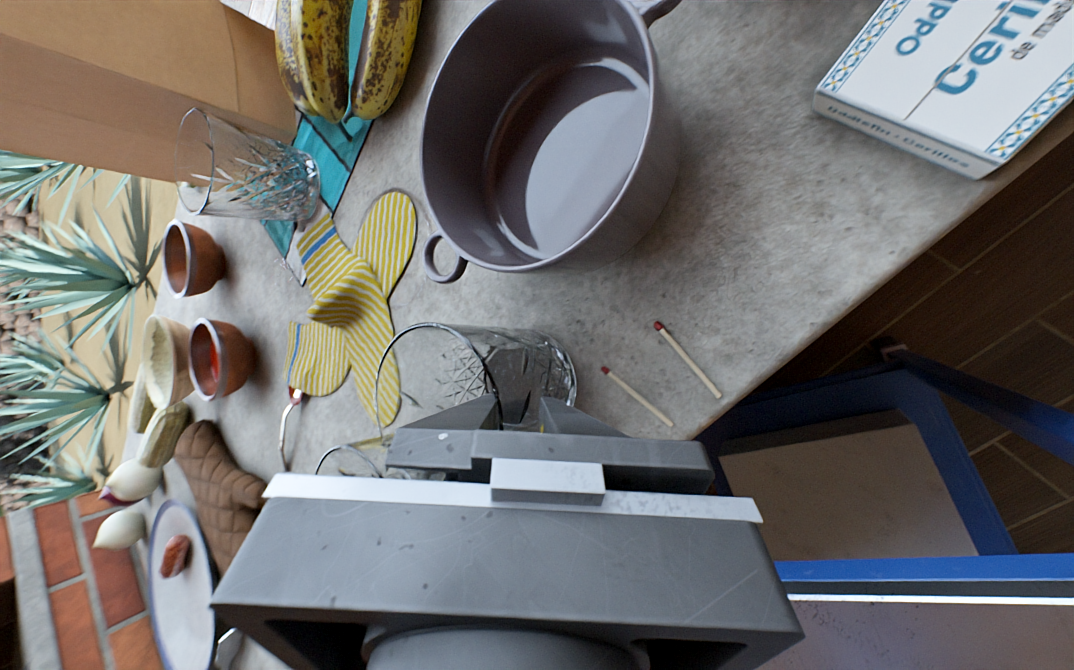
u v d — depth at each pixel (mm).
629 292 221
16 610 807
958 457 630
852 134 164
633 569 69
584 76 208
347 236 365
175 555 628
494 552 70
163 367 568
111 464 4916
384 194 332
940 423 639
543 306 252
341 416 388
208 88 339
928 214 153
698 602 66
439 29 288
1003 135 127
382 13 269
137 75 300
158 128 360
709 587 67
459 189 228
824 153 170
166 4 323
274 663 507
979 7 128
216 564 601
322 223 381
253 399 496
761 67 180
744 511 79
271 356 463
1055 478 716
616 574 68
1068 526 711
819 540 654
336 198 370
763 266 184
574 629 66
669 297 209
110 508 886
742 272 189
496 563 69
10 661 916
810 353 907
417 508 76
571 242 218
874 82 143
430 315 310
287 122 392
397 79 294
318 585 65
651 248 213
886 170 159
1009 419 361
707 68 193
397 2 269
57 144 360
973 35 129
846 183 166
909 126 140
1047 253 706
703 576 69
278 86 390
